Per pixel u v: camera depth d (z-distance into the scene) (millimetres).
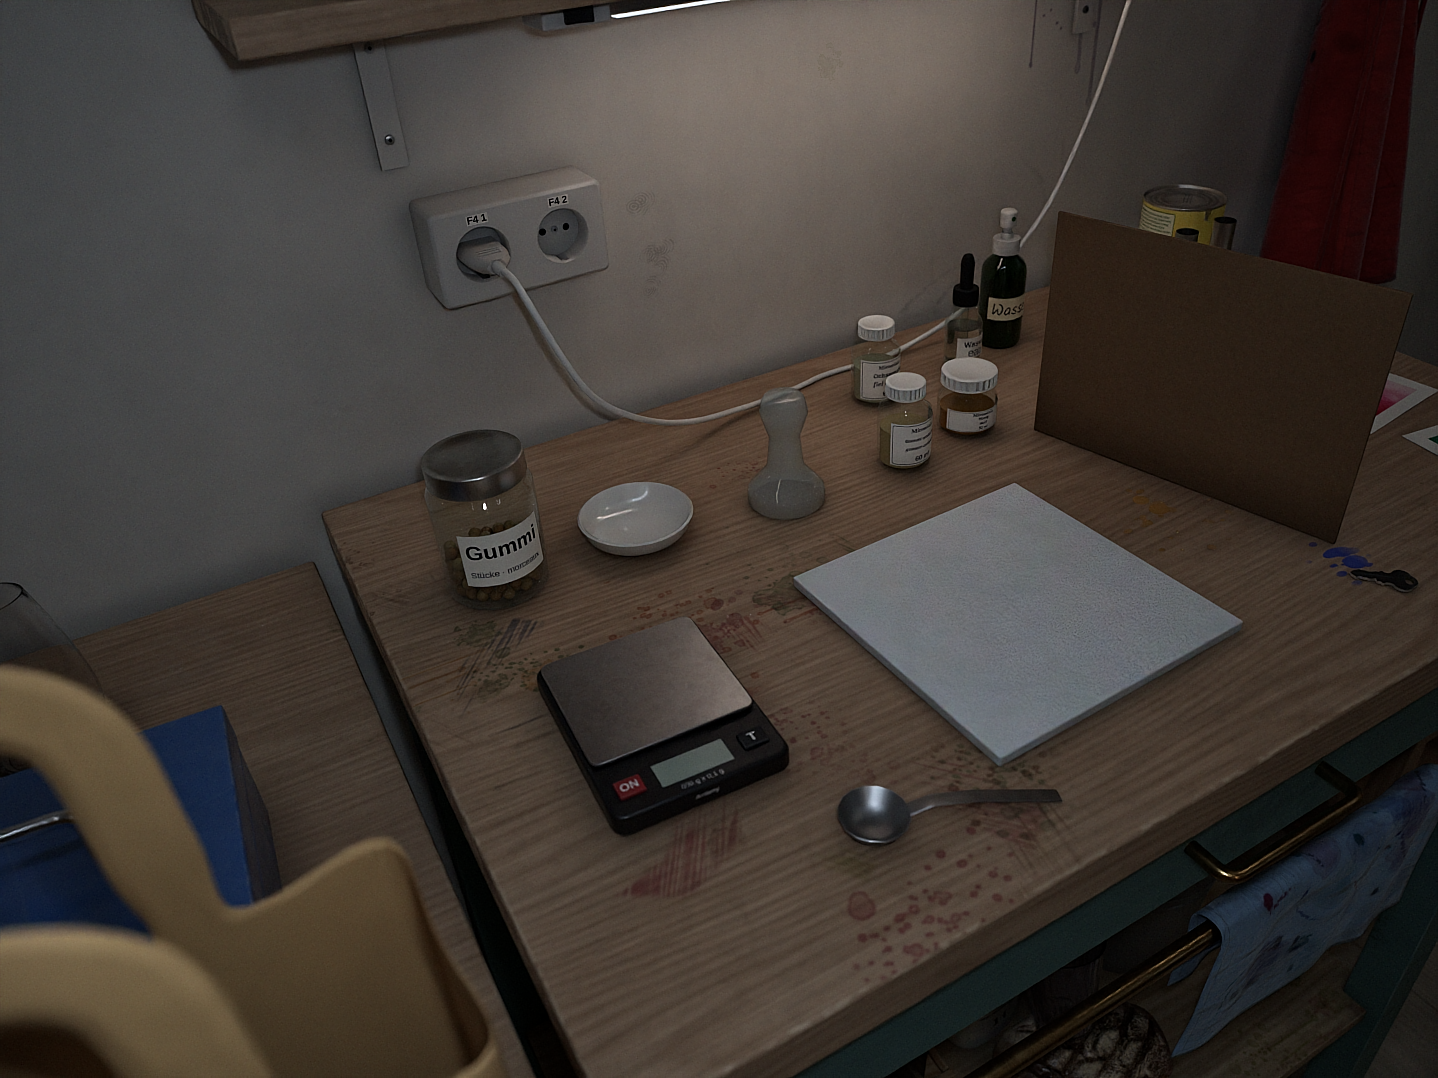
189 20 666
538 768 611
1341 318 666
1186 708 618
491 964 1126
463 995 309
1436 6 1246
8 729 249
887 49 918
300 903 326
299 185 743
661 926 521
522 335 880
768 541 778
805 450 879
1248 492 765
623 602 730
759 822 570
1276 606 685
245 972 327
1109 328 791
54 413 736
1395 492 780
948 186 1021
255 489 832
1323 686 625
